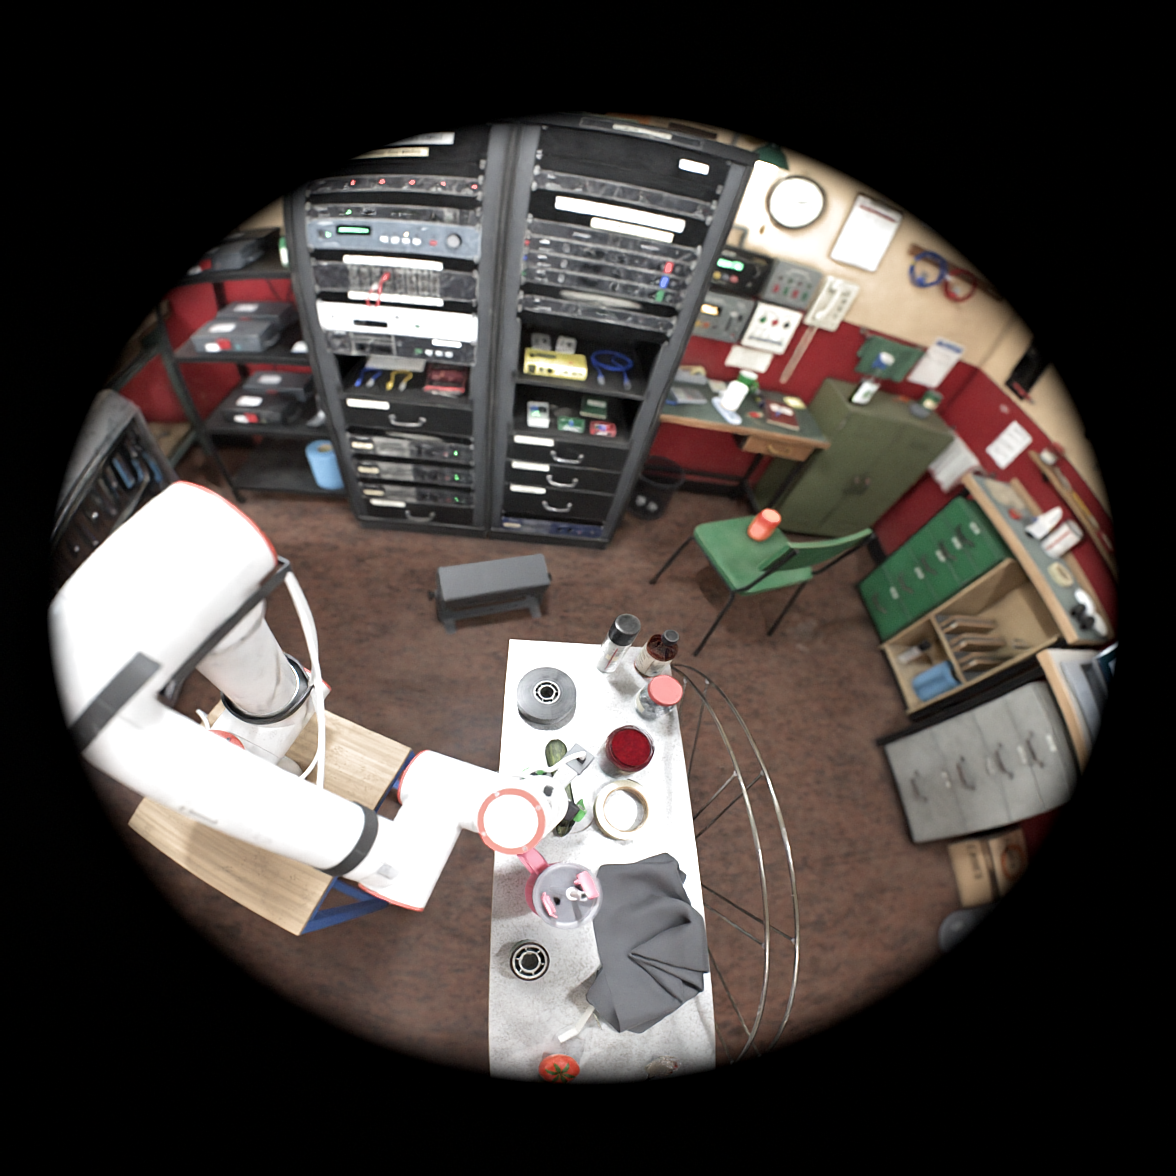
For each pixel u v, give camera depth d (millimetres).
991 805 1349
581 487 1951
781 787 1752
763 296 1708
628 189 1027
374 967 1182
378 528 2154
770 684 2034
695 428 2361
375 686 1711
